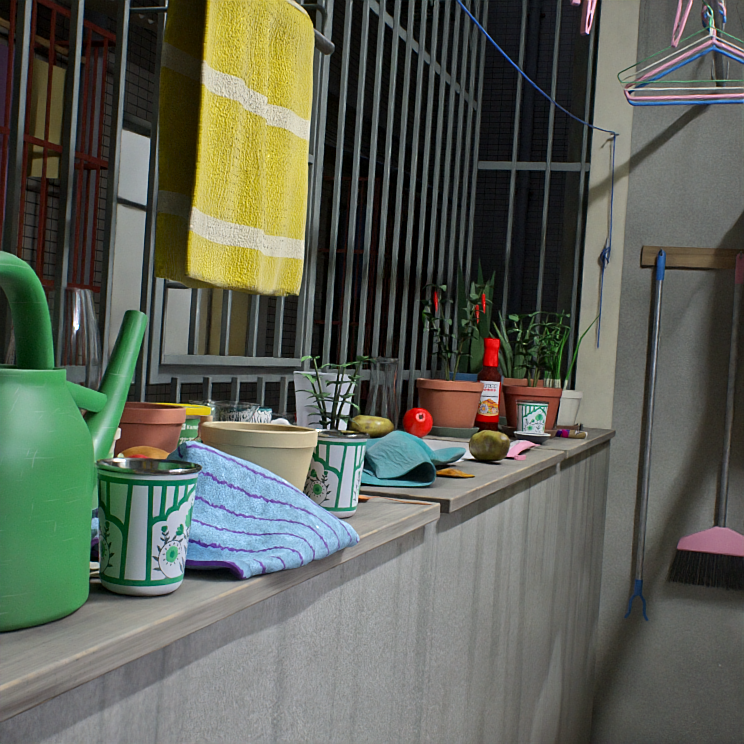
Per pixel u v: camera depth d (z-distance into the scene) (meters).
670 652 3.596
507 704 2.227
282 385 2.314
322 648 1.191
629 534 3.634
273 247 1.394
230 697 0.978
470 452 2.199
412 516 1.417
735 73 3.550
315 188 2.381
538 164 3.711
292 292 1.467
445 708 1.734
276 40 1.388
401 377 3.082
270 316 7.854
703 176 3.575
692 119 3.586
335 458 1.328
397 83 10.195
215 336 7.369
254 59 1.314
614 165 3.656
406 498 1.620
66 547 0.787
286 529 1.041
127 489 0.863
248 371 2.165
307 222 2.364
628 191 3.640
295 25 1.415
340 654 1.247
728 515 3.549
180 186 1.254
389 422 2.599
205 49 1.197
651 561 3.614
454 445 2.531
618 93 3.653
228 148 1.256
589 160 4.077
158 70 1.757
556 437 3.041
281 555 1.000
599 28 3.679
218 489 1.034
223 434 1.229
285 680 1.097
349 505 1.343
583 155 3.667
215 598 0.894
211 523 1.022
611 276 3.656
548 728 2.771
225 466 1.041
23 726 0.691
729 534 3.484
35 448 0.758
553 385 3.261
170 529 0.874
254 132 1.319
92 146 5.389
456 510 1.716
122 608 0.836
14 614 0.748
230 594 0.919
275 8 1.361
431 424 2.627
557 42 3.693
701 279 3.575
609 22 3.662
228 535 1.020
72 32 1.538
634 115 3.636
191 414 1.582
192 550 1.002
